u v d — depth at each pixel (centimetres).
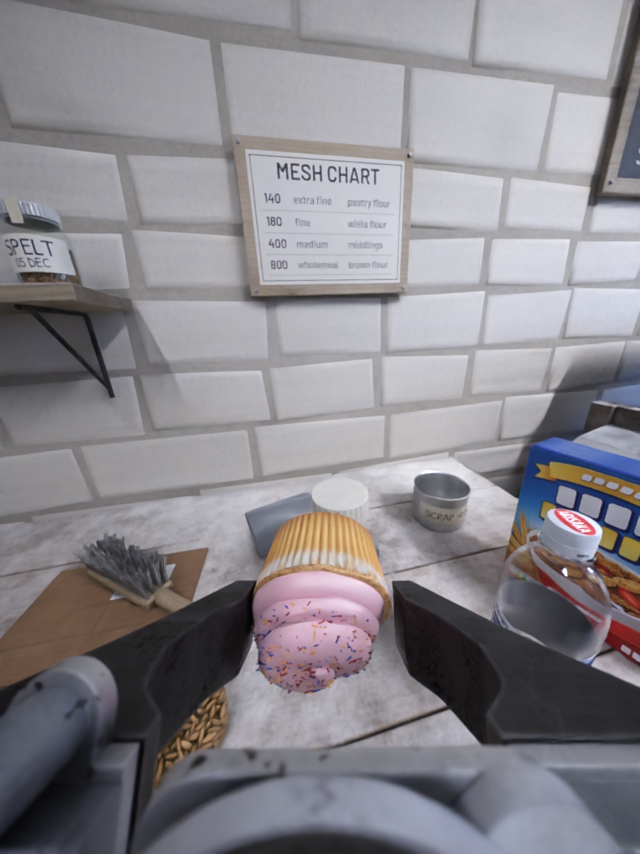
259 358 59.1
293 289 54.1
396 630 11.4
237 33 42.8
